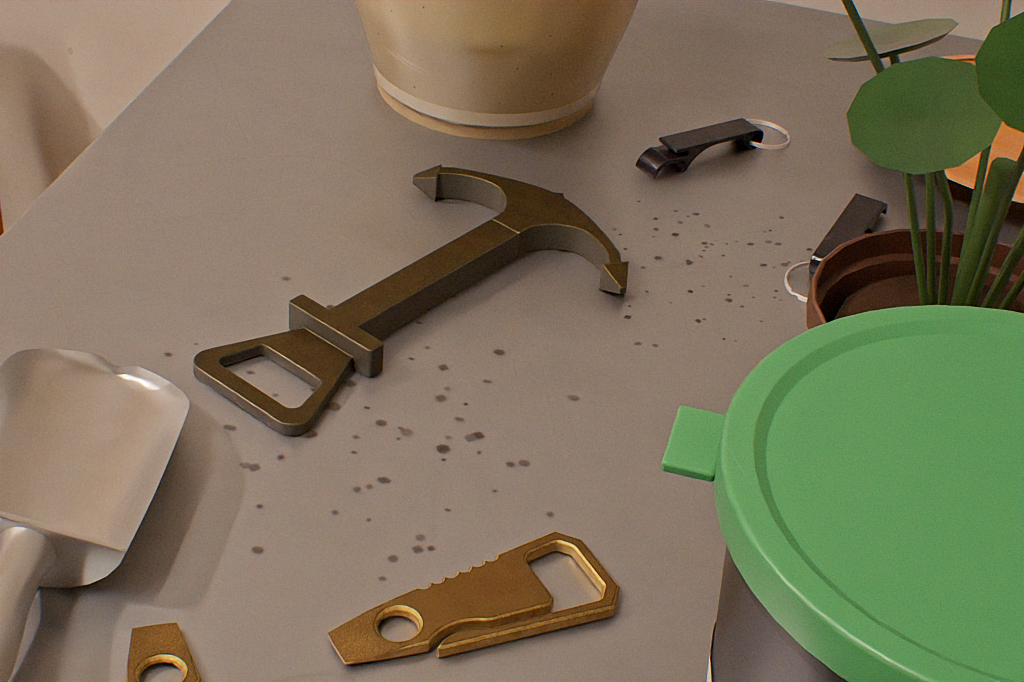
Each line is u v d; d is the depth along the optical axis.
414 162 0.719
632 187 0.717
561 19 0.695
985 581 0.339
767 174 0.734
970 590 0.337
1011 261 0.476
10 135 1.081
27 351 0.558
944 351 0.402
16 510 0.520
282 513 0.539
